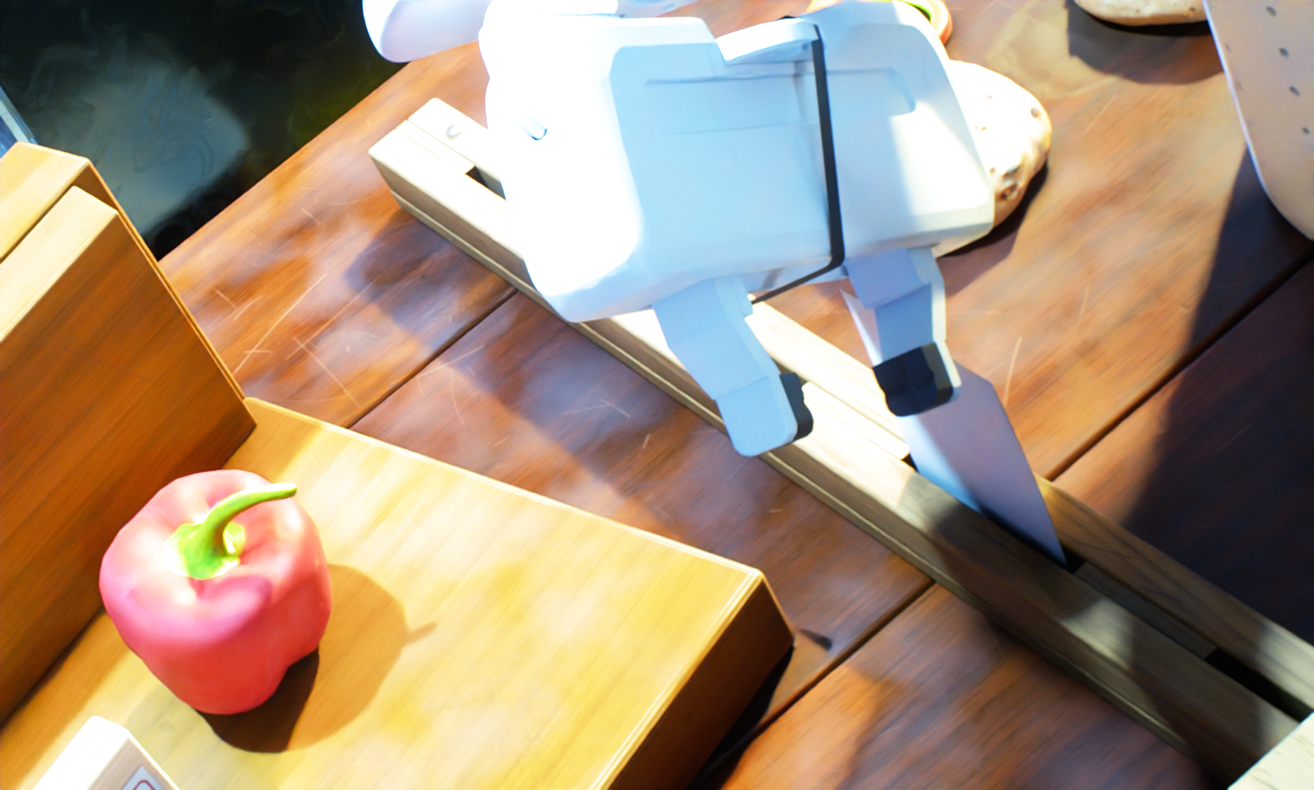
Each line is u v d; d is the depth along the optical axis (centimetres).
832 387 98.8
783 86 78.5
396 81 130.5
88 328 103.8
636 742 91.1
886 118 81.6
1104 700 88.9
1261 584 89.3
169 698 102.1
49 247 103.1
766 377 73.5
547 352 112.4
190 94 154.1
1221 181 102.5
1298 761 45.0
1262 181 100.8
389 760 95.2
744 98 76.7
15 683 105.1
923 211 80.9
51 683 105.6
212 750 99.3
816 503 100.2
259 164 158.3
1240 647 83.7
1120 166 105.4
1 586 103.6
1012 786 88.1
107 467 105.9
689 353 74.0
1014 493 89.0
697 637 92.9
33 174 105.7
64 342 103.2
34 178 105.5
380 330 118.1
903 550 95.7
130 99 152.4
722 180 73.8
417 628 99.0
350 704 97.8
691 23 75.9
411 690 97.0
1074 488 95.5
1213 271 99.6
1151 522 93.0
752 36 76.3
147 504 99.9
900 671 93.3
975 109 107.7
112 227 103.6
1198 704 82.9
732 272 73.2
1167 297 99.7
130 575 96.9
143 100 152.8
